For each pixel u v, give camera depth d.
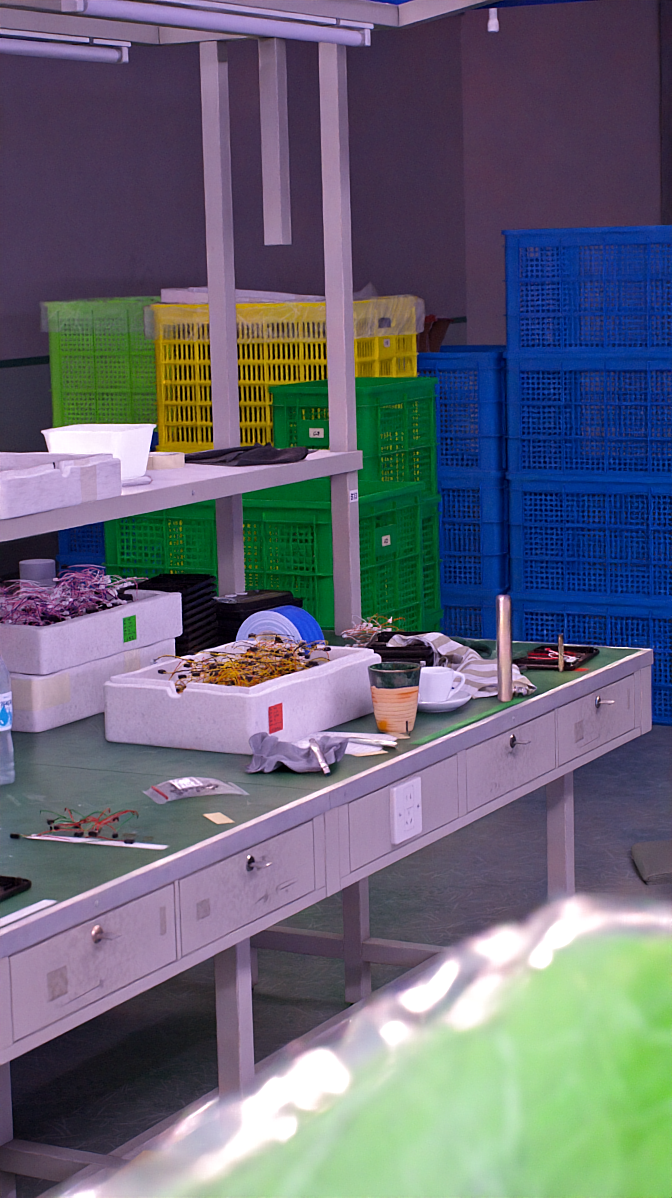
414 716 3.795
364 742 3.702
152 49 12.398
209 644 4.490
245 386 7.401
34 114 11.532
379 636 4.282
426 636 4.195
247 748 3.652
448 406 7.768
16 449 11.526
